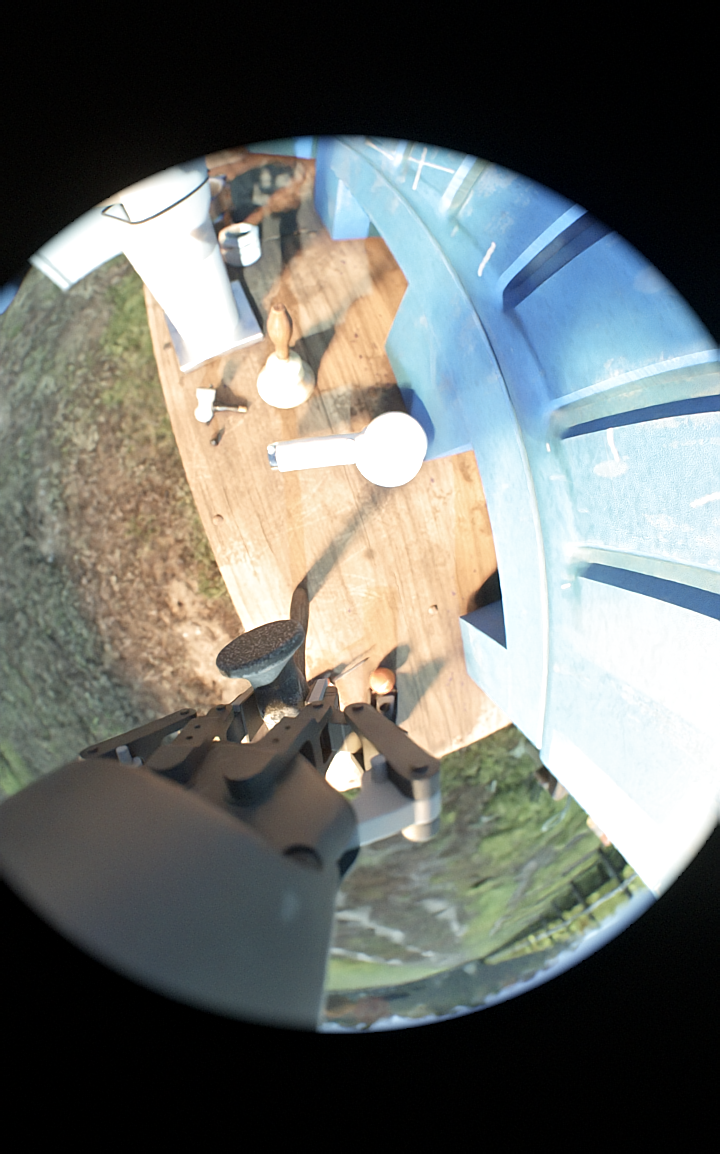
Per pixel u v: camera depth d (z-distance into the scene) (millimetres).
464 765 1312
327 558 401
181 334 275
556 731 214
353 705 111
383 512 395
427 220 110
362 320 323
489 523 417
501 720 522
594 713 160
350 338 329
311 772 72
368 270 298
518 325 117
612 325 63
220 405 320
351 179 125
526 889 2675
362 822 56
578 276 60
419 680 467
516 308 110
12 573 812
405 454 292
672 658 90
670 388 58
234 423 343
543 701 244
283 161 175
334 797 60
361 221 225
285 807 57
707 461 51
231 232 216
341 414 357
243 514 373
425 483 392
